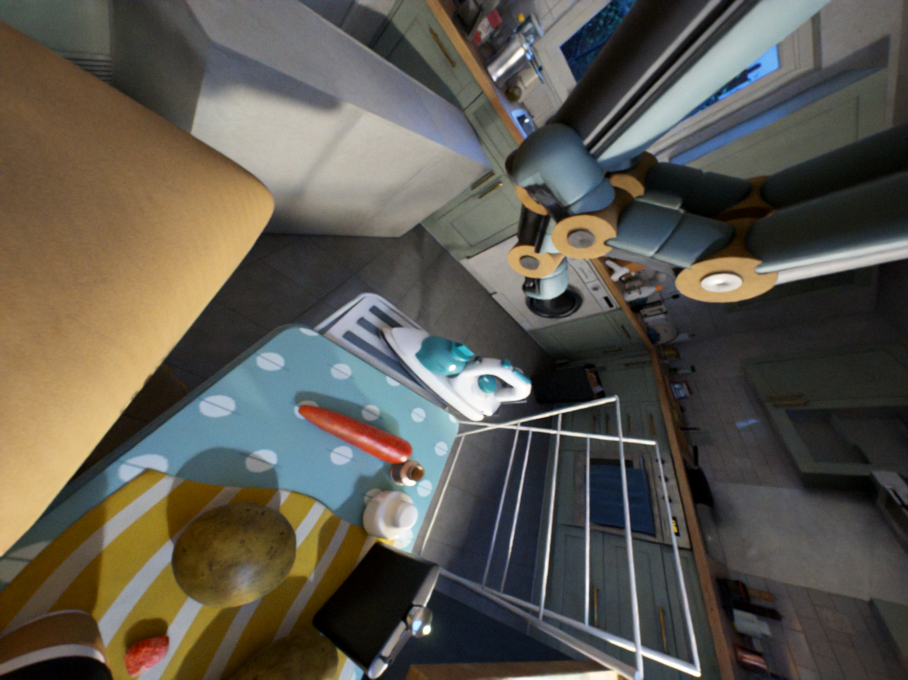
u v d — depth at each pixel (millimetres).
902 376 1650
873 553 1428
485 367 446
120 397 125
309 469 313
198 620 224
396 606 253
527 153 51
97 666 137
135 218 129
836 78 1336
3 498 93
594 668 517
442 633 548
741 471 1948
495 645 572
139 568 212
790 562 1548
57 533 193
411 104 1002
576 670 477
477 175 1409
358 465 353
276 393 314
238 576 199
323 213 1254
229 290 1074
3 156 107
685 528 1469
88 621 173
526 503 1942
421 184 1304
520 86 1544
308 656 225
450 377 486
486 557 1545
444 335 1890
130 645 198
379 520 320
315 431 330
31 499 101
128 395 135
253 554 208
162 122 151
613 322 2353
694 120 1682
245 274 1132
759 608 1430
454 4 1307
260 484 279
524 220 81
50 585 185
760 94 1524
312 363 353
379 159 1024
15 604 175
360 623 250
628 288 2391
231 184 168
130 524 215
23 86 115
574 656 1377
